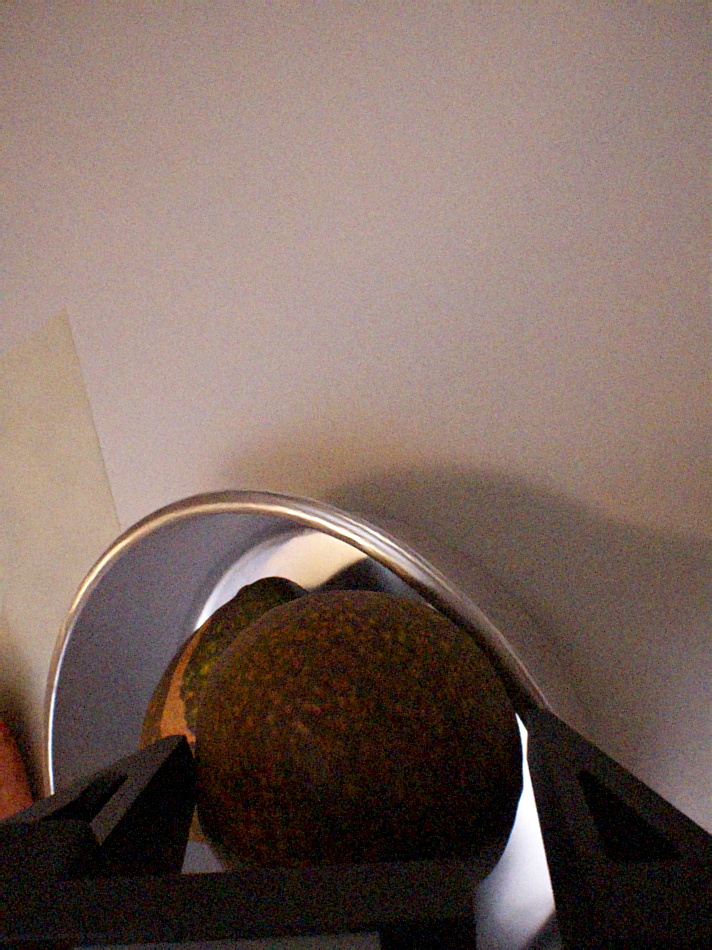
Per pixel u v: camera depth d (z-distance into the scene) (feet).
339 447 0.821
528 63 0.684
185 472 0.966
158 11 0.970
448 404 0.742
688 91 0.606
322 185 0.824
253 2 0.875
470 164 0.720
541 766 0.409
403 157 0.763
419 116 0.751
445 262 0.739
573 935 0.366
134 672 0.891
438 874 0.262
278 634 0.423
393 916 0.250
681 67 0.609
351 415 0.811
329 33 0.813
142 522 0.699
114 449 1.050
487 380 0.716
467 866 0.370
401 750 0.357
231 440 0.917
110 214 1.040
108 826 0.333
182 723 0.653
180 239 0.959
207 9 0.919
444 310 0.741
